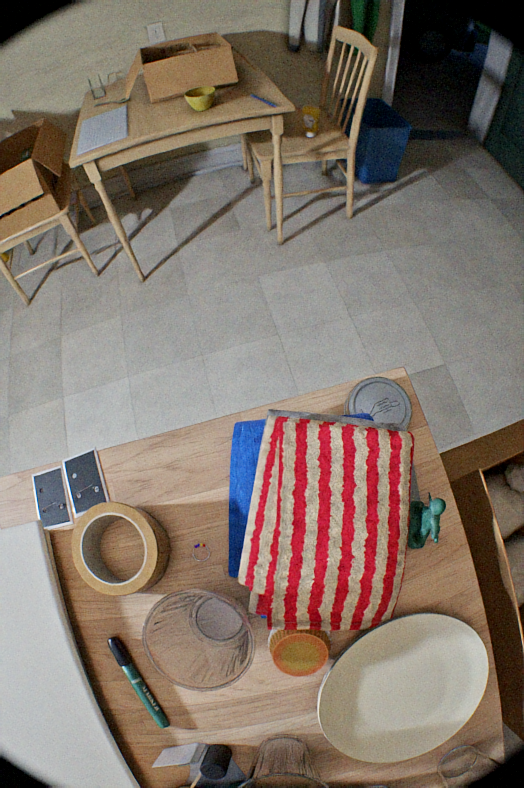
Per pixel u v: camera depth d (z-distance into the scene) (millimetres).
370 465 391
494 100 1687
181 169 1918
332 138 1377
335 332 1540
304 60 1404
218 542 423
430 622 349
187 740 329
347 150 1382
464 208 1796
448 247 1687
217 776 265
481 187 1873
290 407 475
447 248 1684
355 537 368
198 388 1488
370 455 392
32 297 1729
